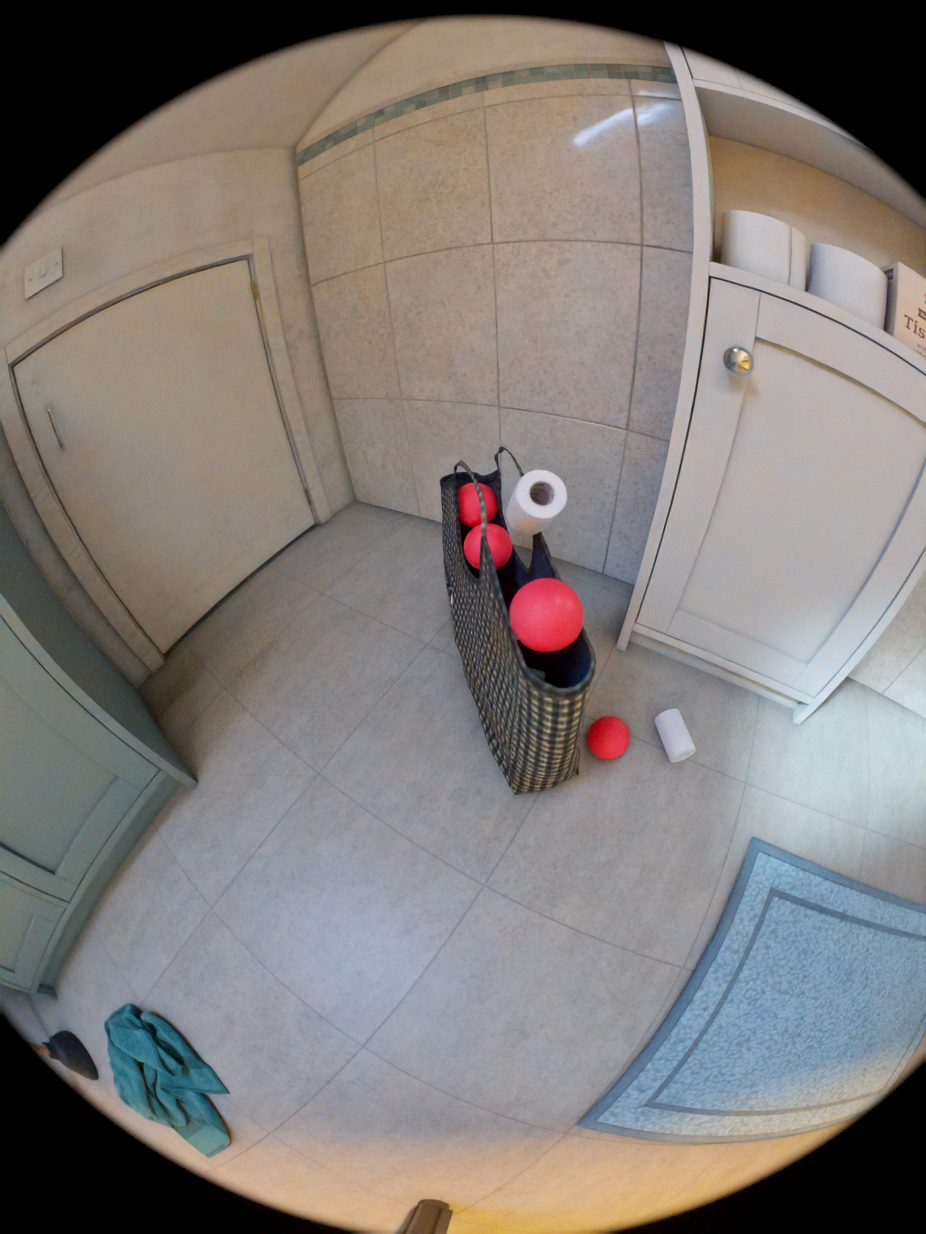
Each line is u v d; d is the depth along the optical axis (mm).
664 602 567
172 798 501
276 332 624
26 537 326
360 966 357
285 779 543
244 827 483
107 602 538
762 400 302
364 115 199
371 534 978
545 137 220
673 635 599
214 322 493
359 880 442
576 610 314
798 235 146
